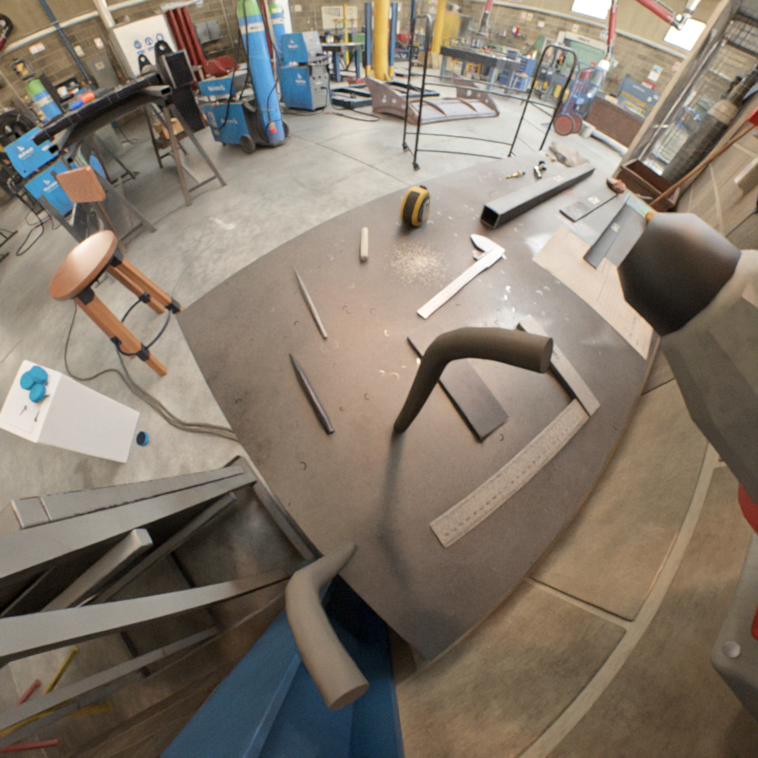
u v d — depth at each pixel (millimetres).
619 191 615
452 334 144
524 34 5915
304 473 308
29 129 1517
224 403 337
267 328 380
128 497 352
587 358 372
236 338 374
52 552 153
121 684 538
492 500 293
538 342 104
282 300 399
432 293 406
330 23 5323
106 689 477
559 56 4193
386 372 356
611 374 362
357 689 60
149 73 1150
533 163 645
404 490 303
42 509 182
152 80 947
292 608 94
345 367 358
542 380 356
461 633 236
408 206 416
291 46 2044
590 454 315
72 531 192
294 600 98
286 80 2521
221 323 384
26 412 591
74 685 245
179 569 885
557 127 2973
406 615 247
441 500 299
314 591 109
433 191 523
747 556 53
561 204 549
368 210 486
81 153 957
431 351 162
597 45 4278
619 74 4877
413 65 5353
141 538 297
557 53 4150
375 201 500
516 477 302
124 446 1070
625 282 61
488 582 260
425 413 337
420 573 267
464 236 462
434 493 302
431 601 253
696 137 937
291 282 412
